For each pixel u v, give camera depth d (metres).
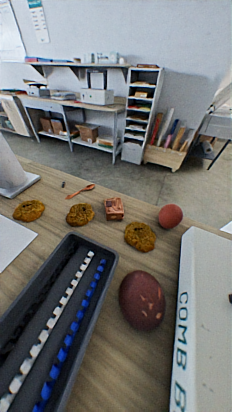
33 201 0.349
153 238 0.285
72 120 2.791
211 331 0.147
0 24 2.175
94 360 0.164
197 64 1.484
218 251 0.220
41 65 2.264
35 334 0.176
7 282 0.221
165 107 1.887
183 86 1.656
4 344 0.168
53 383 0.147
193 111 1.772
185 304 0.179
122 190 1.777
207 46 1.373
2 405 0.131
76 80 2.211
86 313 0.195
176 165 2.111
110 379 0.154
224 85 2.908
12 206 0.348
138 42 1.585
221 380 0.123
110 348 0.172
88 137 2.417
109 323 0.190
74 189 0.415
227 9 1.190
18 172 0.380
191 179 2.079
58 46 2.004
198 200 1.701
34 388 0.146
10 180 0.369
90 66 1.870
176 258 0.266
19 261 0.247
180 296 0.200
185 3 1.267
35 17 1.890
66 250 0.263
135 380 0.154
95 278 0.228
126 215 0.345
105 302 0.207
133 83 1.733
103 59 1.710
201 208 1.592
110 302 0.208
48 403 0.140
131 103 1.916
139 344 0.176
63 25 1.809
